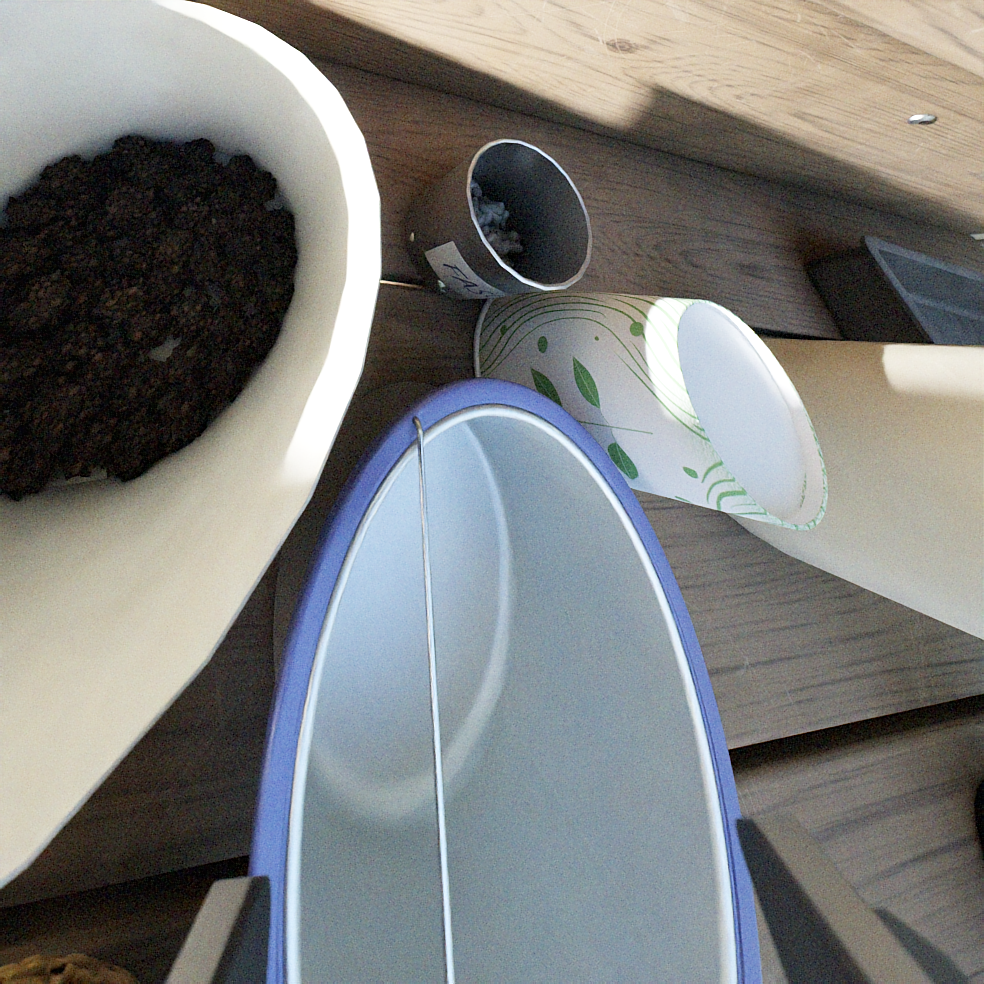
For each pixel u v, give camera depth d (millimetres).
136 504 102
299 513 66
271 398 109
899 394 134
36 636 68
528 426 118
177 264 155
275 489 70
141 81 148
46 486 116
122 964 84
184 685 52
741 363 121
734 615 158
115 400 126
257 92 151
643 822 85
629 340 124
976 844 141
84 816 92
